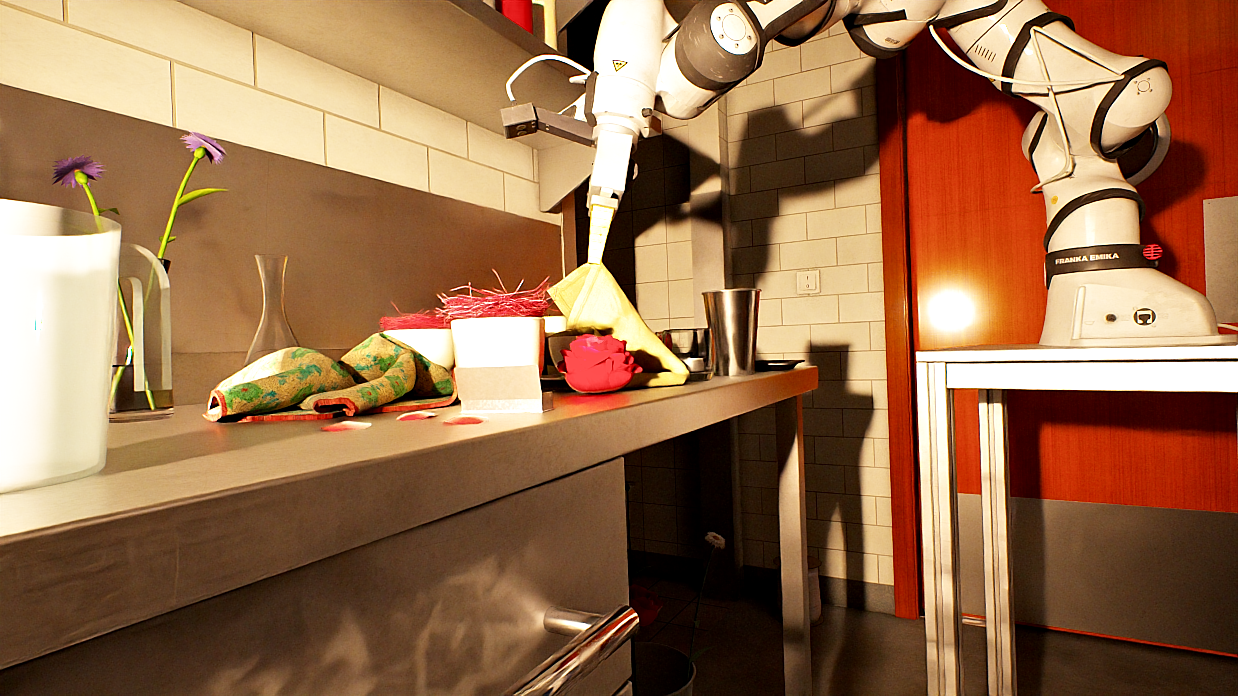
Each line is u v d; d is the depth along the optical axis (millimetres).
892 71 2151
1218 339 823
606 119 808
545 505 456
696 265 2415
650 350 806
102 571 214
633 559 2690
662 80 843
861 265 2227
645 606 824
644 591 850
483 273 1205
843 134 2246
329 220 921
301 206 884
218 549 247
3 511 226
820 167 2287
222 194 791
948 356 918
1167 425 1878
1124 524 1931
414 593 350
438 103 1095
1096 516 1964
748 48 761
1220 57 1804
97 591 213
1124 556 1933
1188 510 1858
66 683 217
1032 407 2039
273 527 266
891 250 2165
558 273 1421
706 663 1917
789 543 1156
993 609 1201
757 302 927
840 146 2252
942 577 932
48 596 202
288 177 868
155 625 241
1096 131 879
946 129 2138
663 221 2589
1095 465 1963
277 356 576
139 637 236
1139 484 1913
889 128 2160
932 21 961
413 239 1058
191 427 488
